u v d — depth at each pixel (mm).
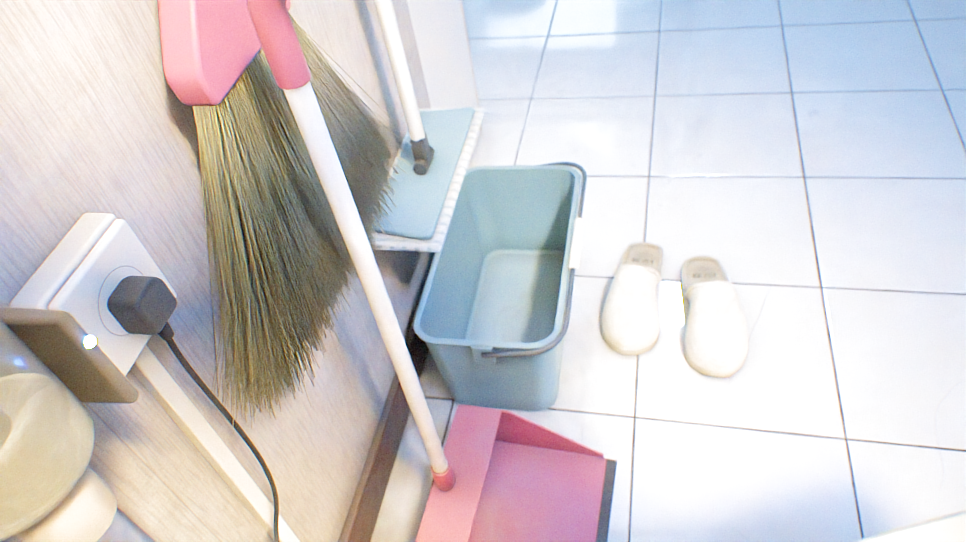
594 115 1709
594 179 1550
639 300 1222
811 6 1894
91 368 355
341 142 753
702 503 1031
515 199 1336
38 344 345
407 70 955
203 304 663
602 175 1555
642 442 1108
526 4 2134
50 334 337
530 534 1031
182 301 634
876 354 1158
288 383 659
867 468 1034
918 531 270
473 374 1103
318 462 910
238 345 622
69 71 505
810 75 1690
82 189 521
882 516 987
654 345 1220
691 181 1500
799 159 1498
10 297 468
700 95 1700
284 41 506
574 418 1152
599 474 1080
